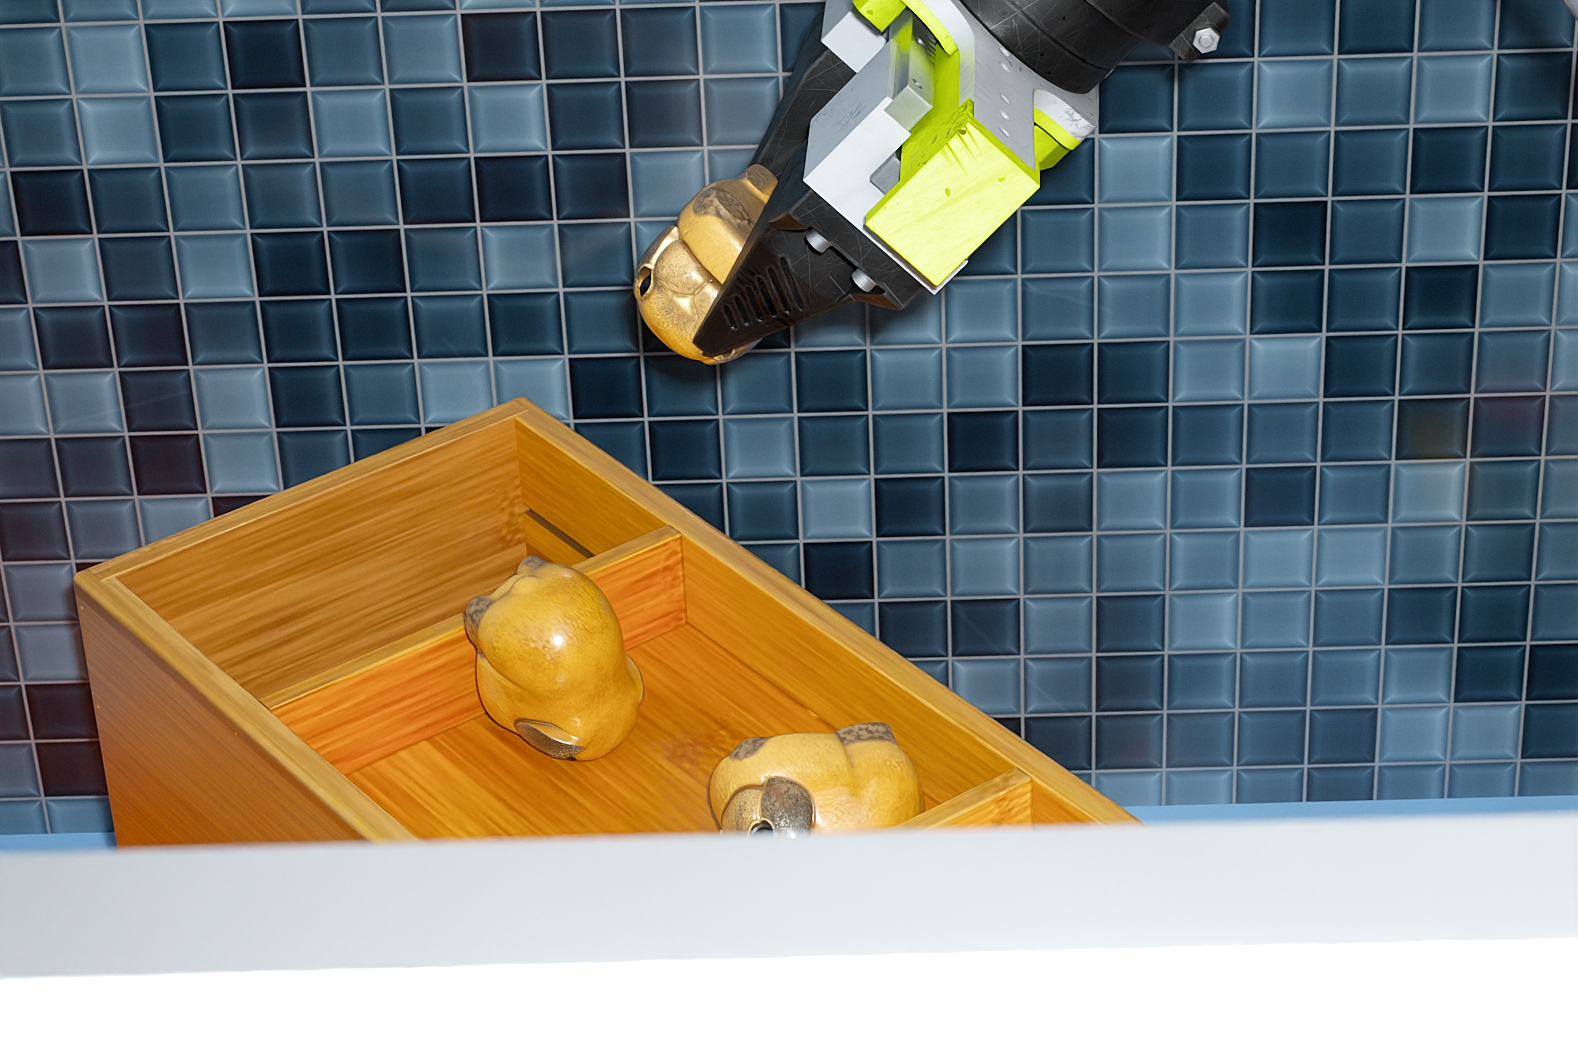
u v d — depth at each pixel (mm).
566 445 1076
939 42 865
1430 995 207
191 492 1161
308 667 1083
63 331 1132
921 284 842
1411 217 1106
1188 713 1202
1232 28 1074
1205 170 1098
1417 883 212
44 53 1083
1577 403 1139
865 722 988
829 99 919
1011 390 1139
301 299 1125
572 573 978
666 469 1155
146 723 1021
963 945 209
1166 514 1162
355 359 1136
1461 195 1102
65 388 1142
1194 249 1112
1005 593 1178
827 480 1157
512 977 209
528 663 966
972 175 798
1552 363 1132
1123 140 1093
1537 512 1160
